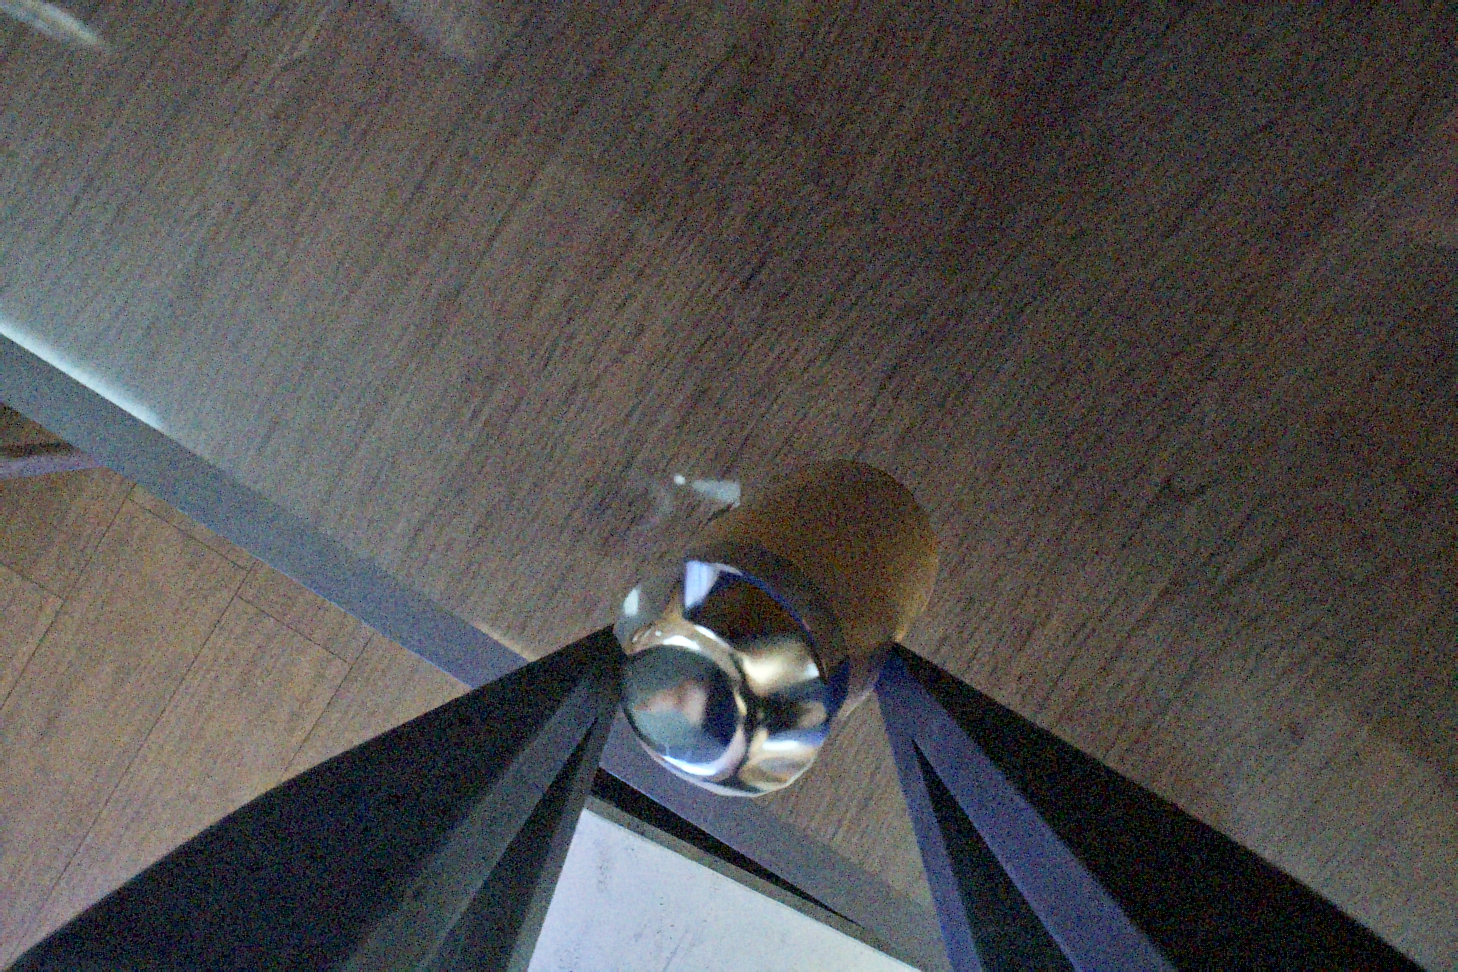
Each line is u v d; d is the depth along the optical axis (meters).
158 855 0.842
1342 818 0.208
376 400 0.182
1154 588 0.197
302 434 0.182
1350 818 0.208
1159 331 0.188
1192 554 0.196
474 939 0.070
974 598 0.195
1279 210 0.185
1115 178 0.182
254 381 0.180
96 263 0.175
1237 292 0.187
